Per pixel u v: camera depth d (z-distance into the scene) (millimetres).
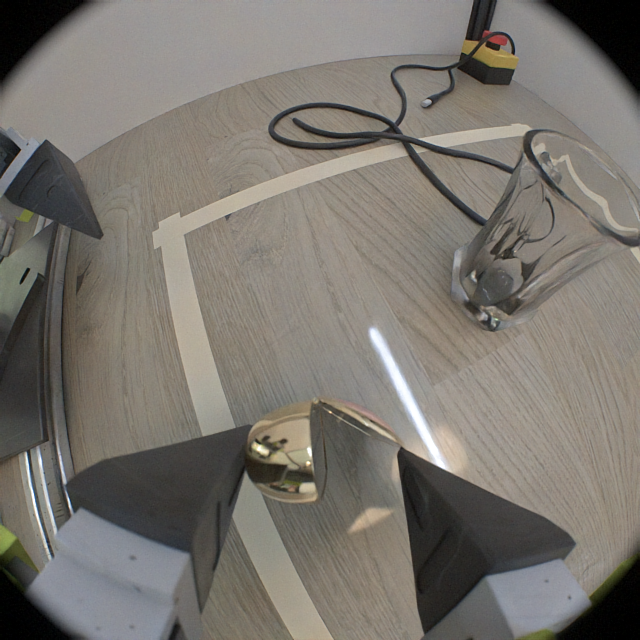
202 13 198
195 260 191
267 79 308
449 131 235
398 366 154
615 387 132
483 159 210
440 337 158
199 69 267
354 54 318
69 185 85
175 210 214
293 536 124
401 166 214
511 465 126
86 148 281
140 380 161
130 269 195
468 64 287
